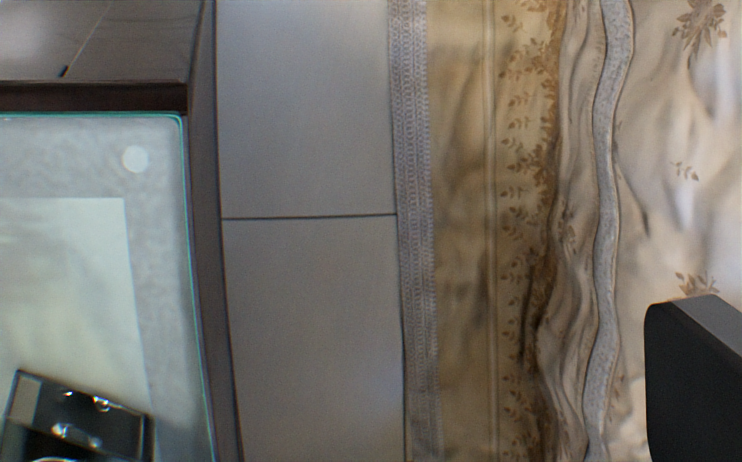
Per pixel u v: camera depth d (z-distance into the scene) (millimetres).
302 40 1083
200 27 504
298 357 1173
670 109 831
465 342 1247
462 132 1176
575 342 1066
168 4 536
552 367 1109
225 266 1111
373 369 1215
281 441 1193
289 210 1125
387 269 1188
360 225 1162
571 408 1071
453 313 1229
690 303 95
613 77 956
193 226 326
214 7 928
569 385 1058
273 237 1125
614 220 960
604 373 981
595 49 1005
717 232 805
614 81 950
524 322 1242
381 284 1190
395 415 1244
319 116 1112
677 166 827
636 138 876
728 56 772
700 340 85
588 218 1039
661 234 882
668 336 93
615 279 955
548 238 1194
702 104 807
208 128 669
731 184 790
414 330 1214
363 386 1216
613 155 933
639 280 914
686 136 817
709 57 788
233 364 1095
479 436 1281
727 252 803
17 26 470
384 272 1188
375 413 1232
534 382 1216
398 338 1217
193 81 397
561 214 1125
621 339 957
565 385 1067
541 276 1208
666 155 836
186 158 315
